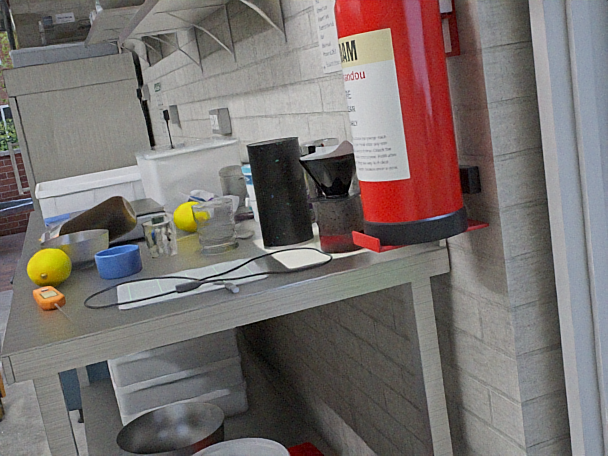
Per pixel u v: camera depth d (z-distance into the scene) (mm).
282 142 1342
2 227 8881
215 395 2321
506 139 1036
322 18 1509
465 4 1019
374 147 1009
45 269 1339
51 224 2216
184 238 1666
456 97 1093
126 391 2227
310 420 2314
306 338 2154
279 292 1127
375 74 980
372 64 979
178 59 3120
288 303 1134
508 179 1046
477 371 1212
